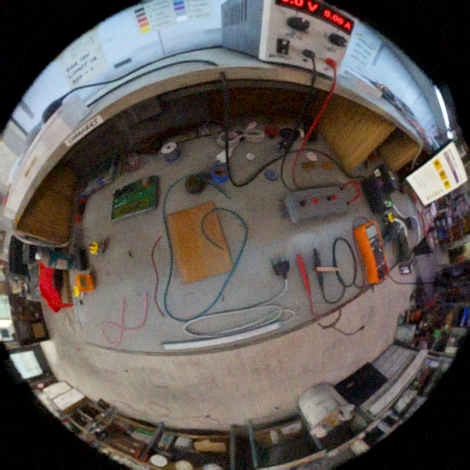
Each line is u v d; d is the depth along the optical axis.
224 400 0.813
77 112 0.064
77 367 0.697
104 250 0.339
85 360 0.782
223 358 0.943
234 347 0.289
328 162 0.406
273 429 0.513
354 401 0.415
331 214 0.354
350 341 0.924
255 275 0.328
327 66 0.071
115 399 0.652
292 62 0.080
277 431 0.493
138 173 0.396
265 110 0.445
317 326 0.991
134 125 0.359
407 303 0.937
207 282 0.324
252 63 0.086
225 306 0.312
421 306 0.705
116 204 0.354
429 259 1.053
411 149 0.225
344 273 0.324
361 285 0.314
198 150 0.410
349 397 0.506
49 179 0.214
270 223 0.355
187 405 0.774
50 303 0.267
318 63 0.071
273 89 0.341
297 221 0.332
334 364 0.872
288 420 0.672
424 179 0.200
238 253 0.339
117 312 0.299
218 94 0.345
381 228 0.354
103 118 0.085
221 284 0.323
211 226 0.349
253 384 0.869
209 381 0.878
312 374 0.864
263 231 0.350
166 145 0.371
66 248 0.353
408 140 0.217
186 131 0.435
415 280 1.005
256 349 0.962
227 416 0.738
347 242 0.337
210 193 0.373
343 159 0.388
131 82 0.090
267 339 0.293
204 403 0.794
